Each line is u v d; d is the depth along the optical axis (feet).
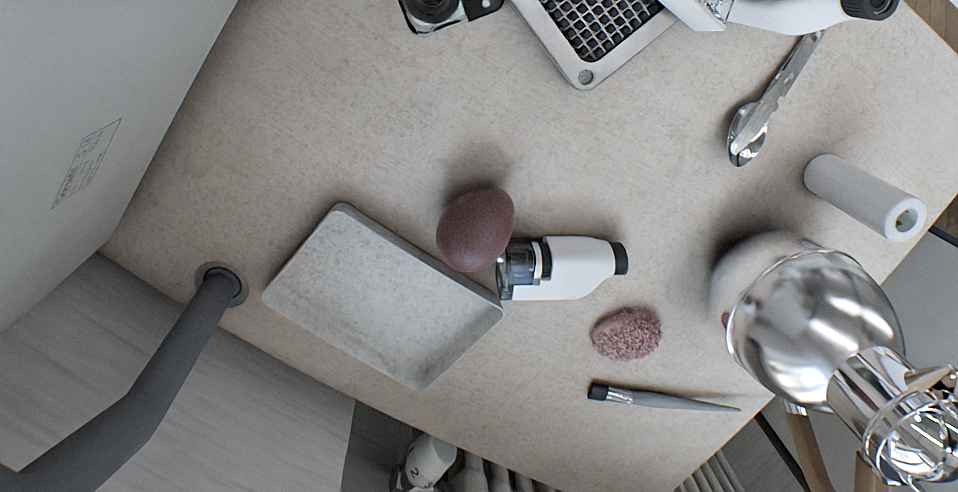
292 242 1.113
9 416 0.758
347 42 1.032
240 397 1.075
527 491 1.420
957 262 2.058
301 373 1.245
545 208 1.093
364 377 1.183
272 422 1.063
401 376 1.116
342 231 1.099
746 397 1.201
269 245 1.116
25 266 0.649
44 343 0.906
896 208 0.832
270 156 1.076
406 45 1.032
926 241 2.240
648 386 1.189
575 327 1.152
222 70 1.045
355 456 1.557
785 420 2.315
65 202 0.666
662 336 1.120
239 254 1.121
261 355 1.223
